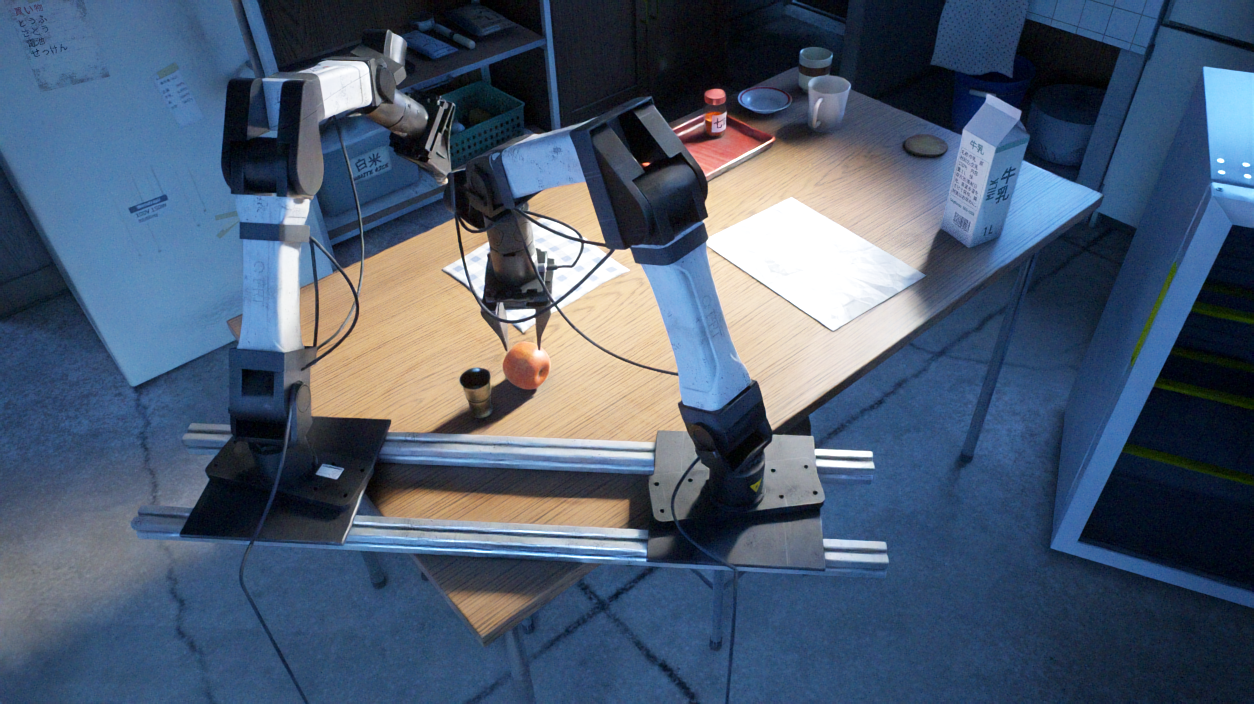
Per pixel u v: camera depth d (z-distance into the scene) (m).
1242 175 1.332
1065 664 1.679
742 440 0.990
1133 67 2.408
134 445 2.170
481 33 2.731
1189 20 2.243
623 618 1.779
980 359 2.300
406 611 1.807
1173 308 1.424
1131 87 2.435
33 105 1.815
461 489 1.135
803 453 1.113
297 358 1.039
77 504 2.038
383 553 1.913
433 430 1.212
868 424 2.145
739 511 1.036
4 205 2.435
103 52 1.849
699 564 1.002
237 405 1.029
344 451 1.139
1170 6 2.278
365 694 1.678
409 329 1.371
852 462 1.108
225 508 1.077
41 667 1.739
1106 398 1.676
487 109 3.130
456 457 1.158
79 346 2.451
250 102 0.998
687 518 1.032
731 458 1.008
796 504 1.042
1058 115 2.837
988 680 1.660
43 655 1.758
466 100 3.088
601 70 3.088
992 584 1.810
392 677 1.701
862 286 1.411
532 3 2.856
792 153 1.725
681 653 1.719
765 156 1.720
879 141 1.749
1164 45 2.313
